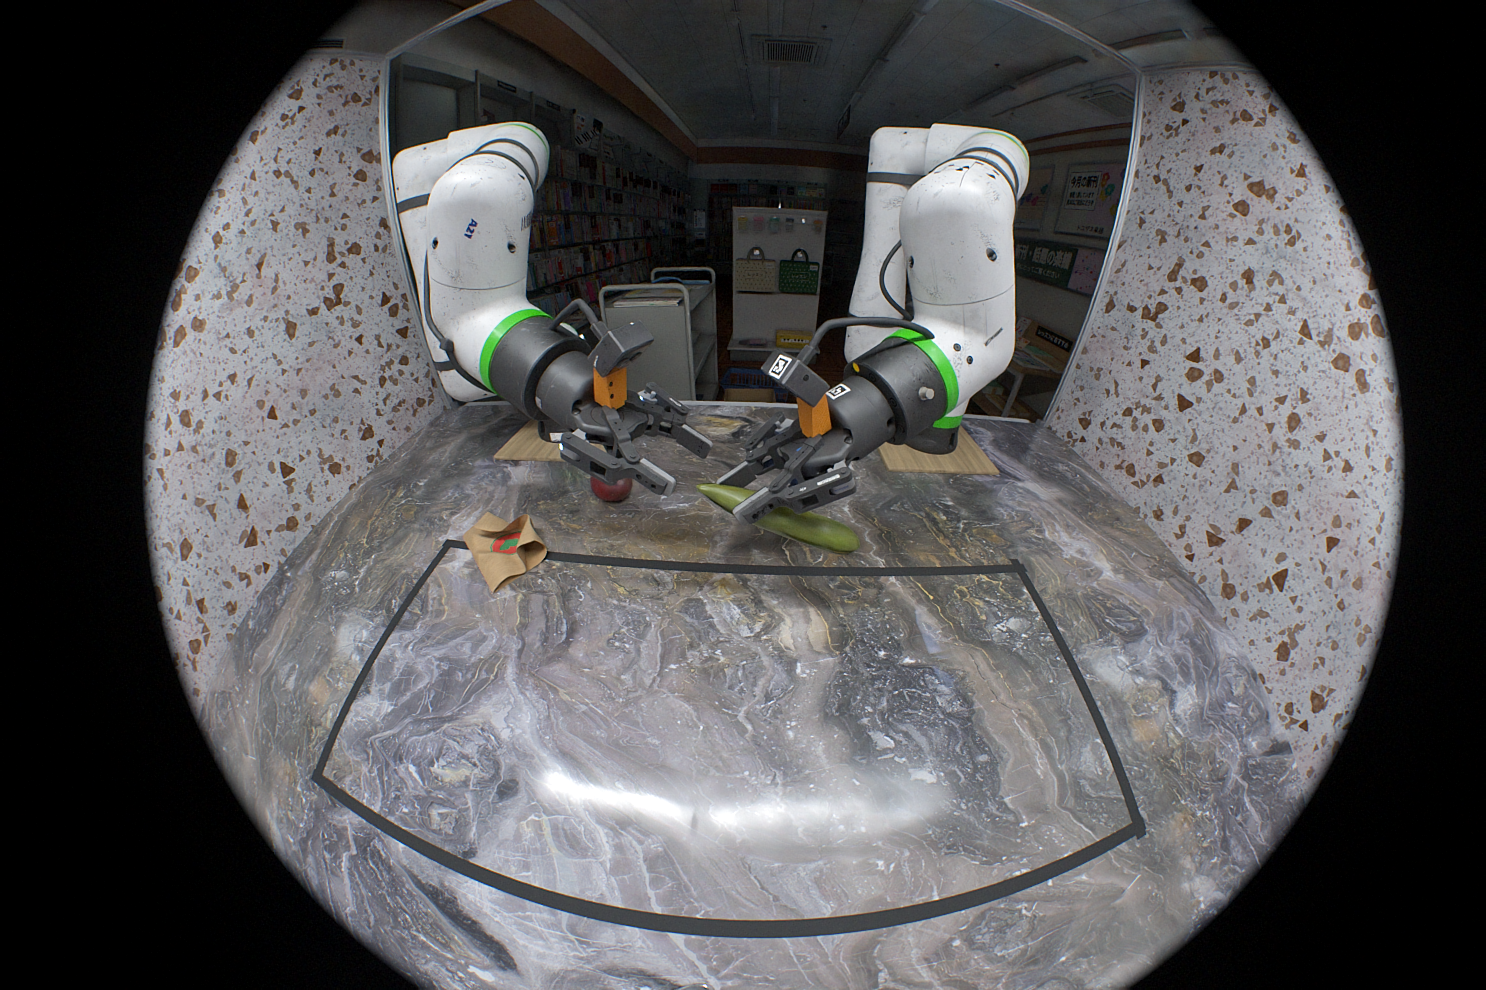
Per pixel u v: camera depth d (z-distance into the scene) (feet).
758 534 1.888
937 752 1.035
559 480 2.168
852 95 14.293
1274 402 1.031
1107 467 2.439
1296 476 0.896
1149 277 1.850
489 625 1.316
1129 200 1.835
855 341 2.491
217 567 0.707
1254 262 0.977
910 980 0.434
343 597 1.233
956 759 1.008
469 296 0.887
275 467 1.236
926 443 2.536
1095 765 0.894
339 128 0.970
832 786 0.961
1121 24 3.042
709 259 30.834
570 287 10.537
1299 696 0.588
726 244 29.998
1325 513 0.685
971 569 1.726
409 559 1.522
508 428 2.686
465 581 1.478
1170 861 0.469
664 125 16.389
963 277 0.886
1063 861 0.646
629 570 1.645
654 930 0.568
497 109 6.076
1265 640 0.954
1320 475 0.731
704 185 26.704
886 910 0.634
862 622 1.481
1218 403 1.439
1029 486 2.342
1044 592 1.593
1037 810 0.816
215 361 0.666
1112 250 2.110
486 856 0.627
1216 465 1.470
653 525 1.900
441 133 4.759
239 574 0.881
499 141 1.015
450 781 0.785
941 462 2.474
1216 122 0.788
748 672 1.285
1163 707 1.003
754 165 26.444
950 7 5.567
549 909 0.551
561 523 1.863
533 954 0.409
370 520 1.700
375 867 0.407
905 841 0.805
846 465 1.035
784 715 1.157
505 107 6.318
